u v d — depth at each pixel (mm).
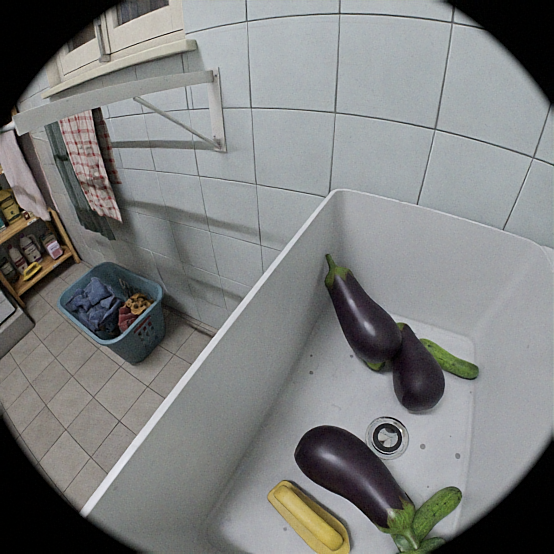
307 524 293
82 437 868
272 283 375
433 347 558
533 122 330
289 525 344
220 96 576
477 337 587
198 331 1329
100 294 1174
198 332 1324
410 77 395
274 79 505
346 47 407
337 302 558
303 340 607
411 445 438
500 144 386
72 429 887
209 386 283
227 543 318
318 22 393
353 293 545
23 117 245
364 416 494
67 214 1453
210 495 344
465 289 554
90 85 715
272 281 373
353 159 549
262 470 420
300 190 657
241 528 339
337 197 568
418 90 403
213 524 342
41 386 1018
